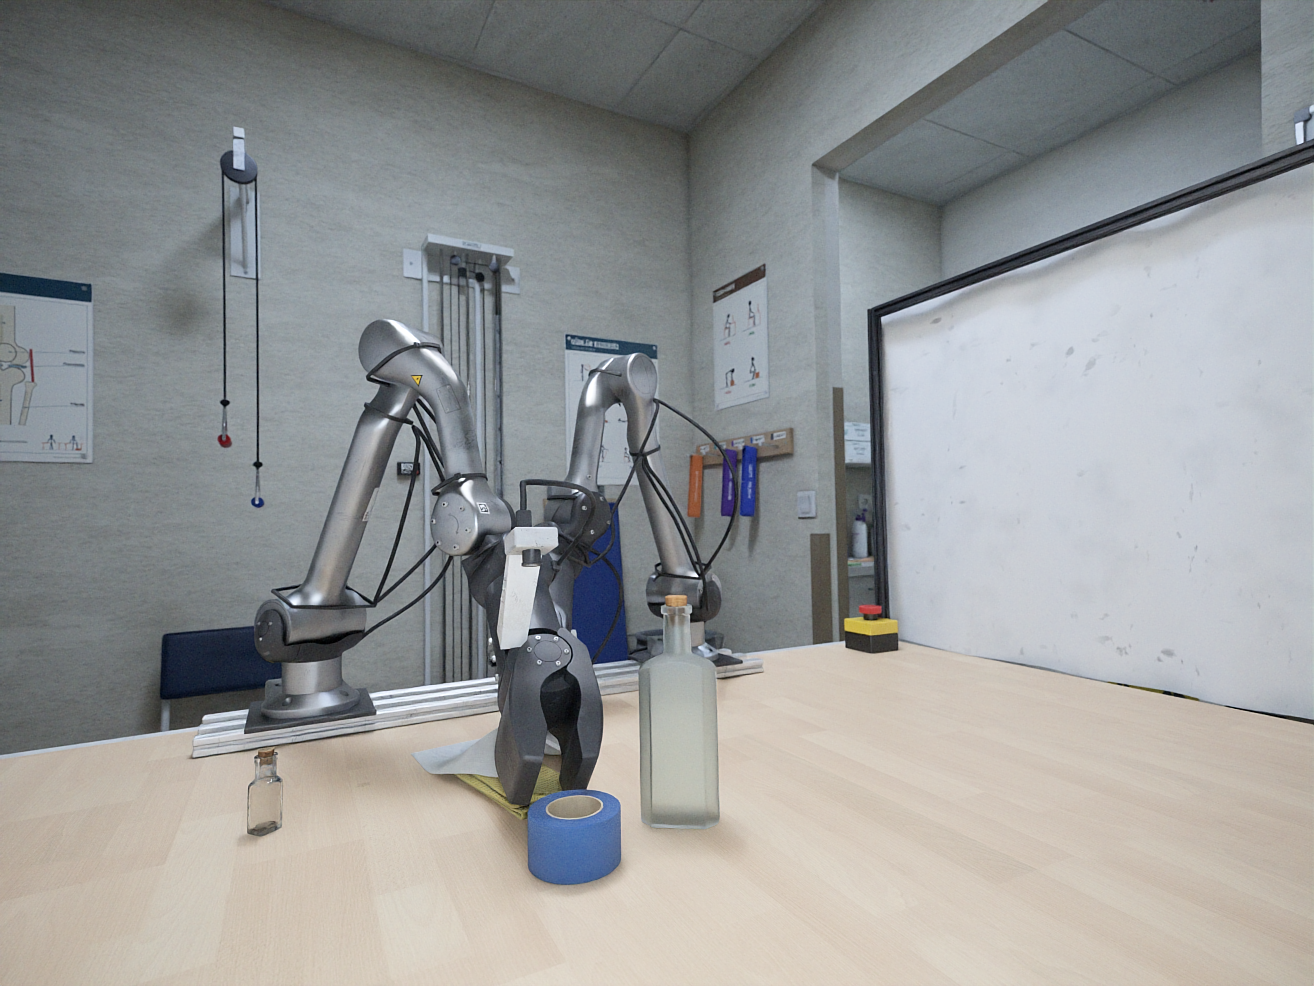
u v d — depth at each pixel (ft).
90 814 2.061
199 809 2.065
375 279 8.013
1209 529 3.023
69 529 6.646
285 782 2.253
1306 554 2.782
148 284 7.008
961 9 6.142
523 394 8.800
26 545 6.502
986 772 2.225
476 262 8.470
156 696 6.907
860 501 11.470
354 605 2.872
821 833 1.813
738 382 8.985
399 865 1.692
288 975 1.303
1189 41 8.565
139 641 6.859
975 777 2.184
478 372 8.426
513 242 8.819
